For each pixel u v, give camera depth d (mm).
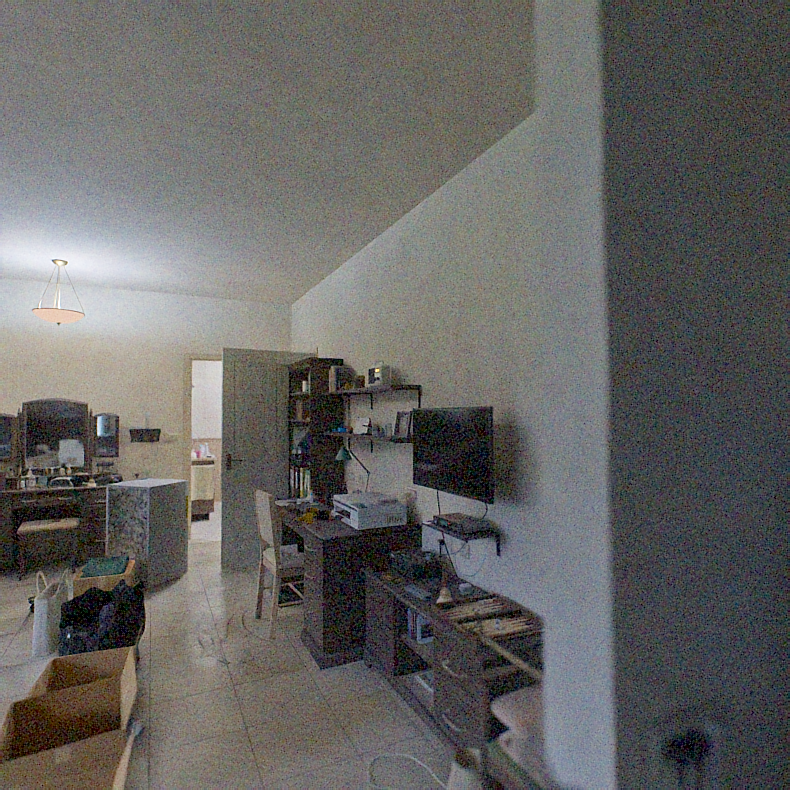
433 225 3081
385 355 3699
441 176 2875
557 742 884
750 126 995
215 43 1836
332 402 4417
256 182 2937
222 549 4679
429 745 2186
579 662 840
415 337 3279
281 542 3794
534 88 2100
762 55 1022
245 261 4450
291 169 2783
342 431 4197
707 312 916
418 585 2625
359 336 4169
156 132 2412
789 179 1052
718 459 916
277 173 2829
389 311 3644
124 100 2165
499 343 2483
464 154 2632
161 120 2314
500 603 2354
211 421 8352
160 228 3652
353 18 1723
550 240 911
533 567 2247
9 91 2101
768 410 991
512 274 2398
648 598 823
